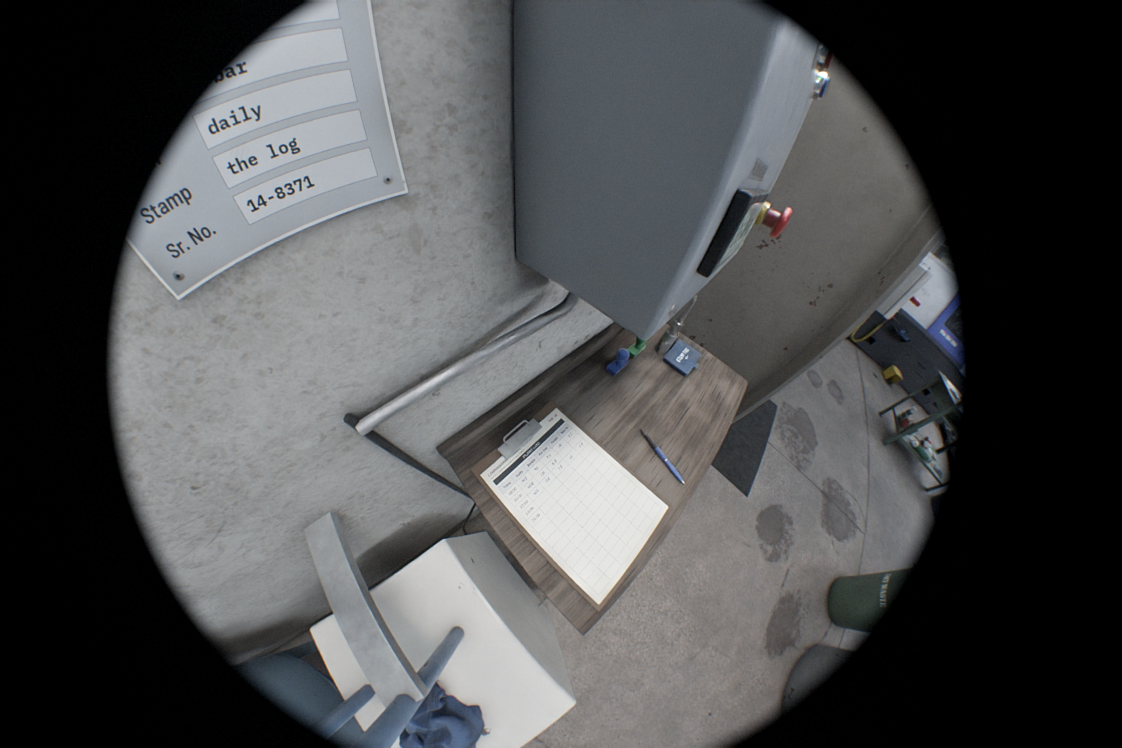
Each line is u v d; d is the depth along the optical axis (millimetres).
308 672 302
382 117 95
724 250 123
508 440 441
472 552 607
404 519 508
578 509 372
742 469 1260
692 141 79
